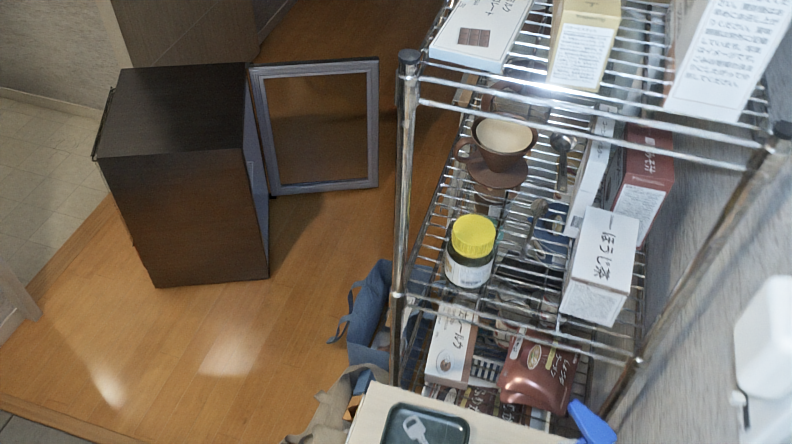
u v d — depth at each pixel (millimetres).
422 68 628
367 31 3247
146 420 1788
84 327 1993
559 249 1169
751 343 429
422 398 837
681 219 886
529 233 896
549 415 1237
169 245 1937
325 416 1688
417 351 1924
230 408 1819
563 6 517
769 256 561
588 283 760
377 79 2053
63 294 2078
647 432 796
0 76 2701
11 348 1936
